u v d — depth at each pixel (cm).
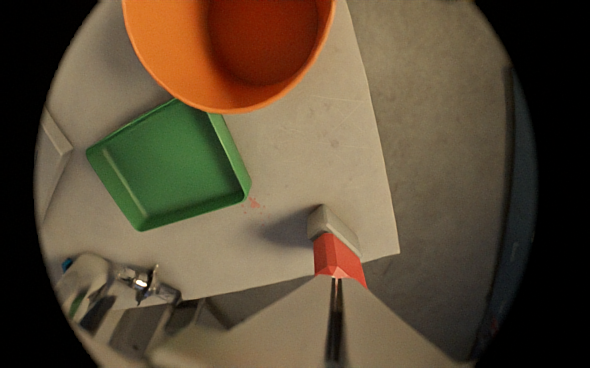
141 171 20.3
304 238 23.0
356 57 15.2
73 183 22.2
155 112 17.2
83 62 16.2
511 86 88.7
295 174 19.7
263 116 17.6
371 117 17.0
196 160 19.3
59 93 17.5
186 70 10.5
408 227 130.5
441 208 122.9
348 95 16.4
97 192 22.5
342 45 14.9
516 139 89.6
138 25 7.9
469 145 104.8
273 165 19.5
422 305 164.1
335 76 15.9
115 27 14.9
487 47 83.1
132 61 16.2
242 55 15.2
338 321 6.8
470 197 118.1
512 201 103.9
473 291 154.7
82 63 16.2
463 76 90.7
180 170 19.9
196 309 143.0
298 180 19.9
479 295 156.9
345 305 6.7
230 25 14.3
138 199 21.8
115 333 121.2
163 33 9.5
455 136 103.6
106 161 19.5
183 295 29.4
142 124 18.1
